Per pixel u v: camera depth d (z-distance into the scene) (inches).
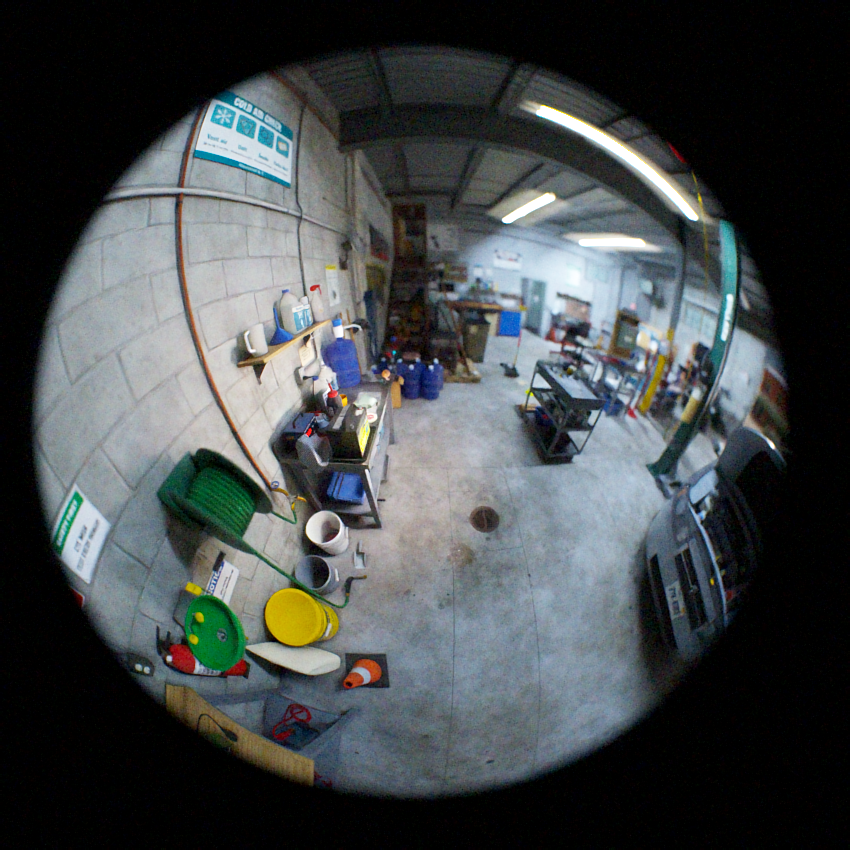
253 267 30.61
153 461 14.75
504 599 43.90
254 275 31.73
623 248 130.48
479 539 60.86
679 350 142.92
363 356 122.71
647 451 79.41
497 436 100.28
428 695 22.92
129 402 10.83
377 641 36.49
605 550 47.06
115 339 6.98
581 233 156.50
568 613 34.84
